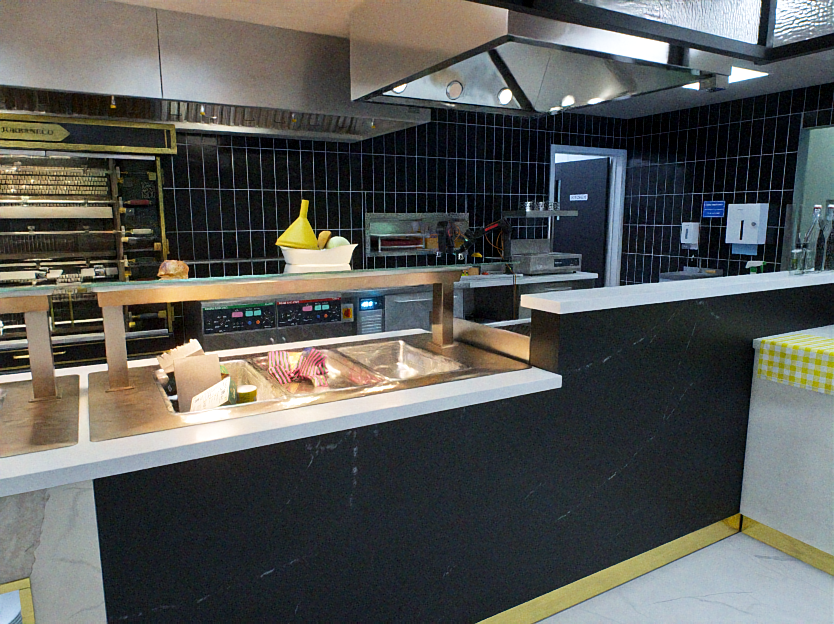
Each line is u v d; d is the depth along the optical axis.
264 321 3.730
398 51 2.497
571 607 2.124
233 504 1.439
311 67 3.210
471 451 1.788
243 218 4.315
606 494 2.130
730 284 2.295
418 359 2.293
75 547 1.276
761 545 2.517
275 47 3.101
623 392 2.096
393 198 4.898
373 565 1.669
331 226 4.662
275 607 1.535
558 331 1.901
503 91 3.334
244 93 3.057
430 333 2.574
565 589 2.099
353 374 2.043
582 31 2.023
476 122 5.195
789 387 2.358
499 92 3.329
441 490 1.752
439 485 1.746
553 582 2.056
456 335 2.487
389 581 1.705
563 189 6.835
